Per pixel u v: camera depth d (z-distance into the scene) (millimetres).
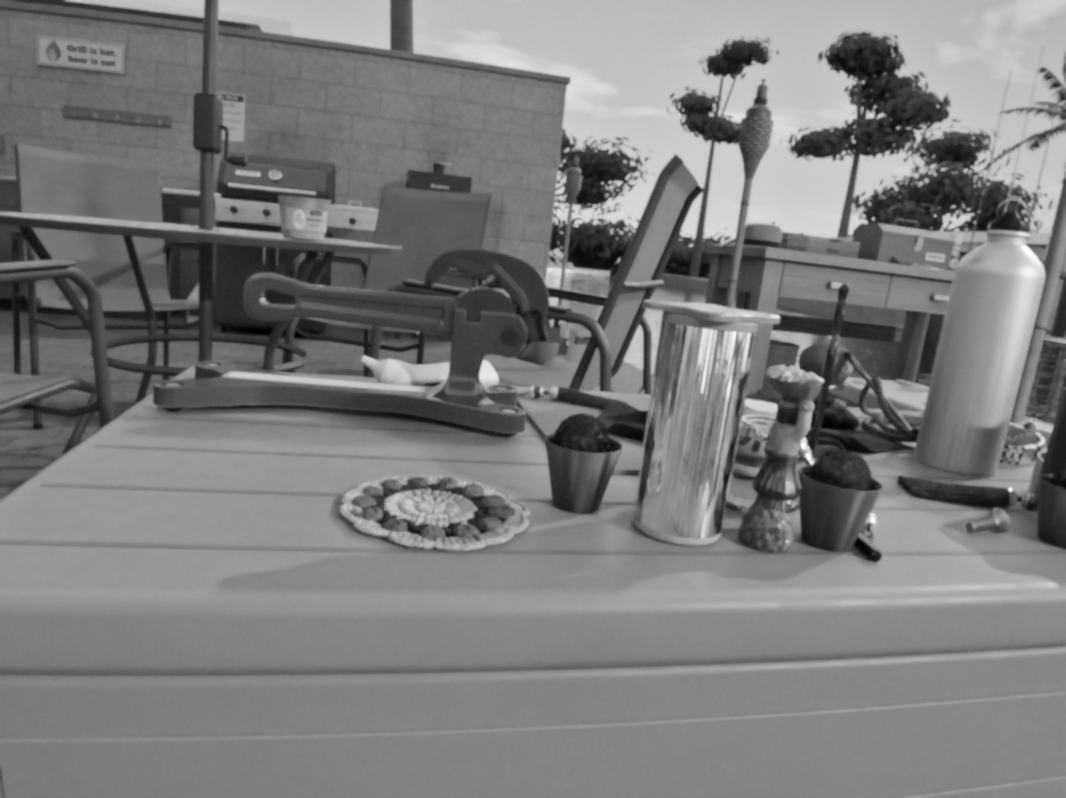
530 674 378
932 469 695
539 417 721
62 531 369
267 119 5138
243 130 5117
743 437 573
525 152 5558
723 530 475
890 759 441
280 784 358
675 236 1886
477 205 2993
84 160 2747
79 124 4898
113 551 355
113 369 3259
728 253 3074
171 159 5075
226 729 348
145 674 329
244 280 4510
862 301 2956
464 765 377
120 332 4249
